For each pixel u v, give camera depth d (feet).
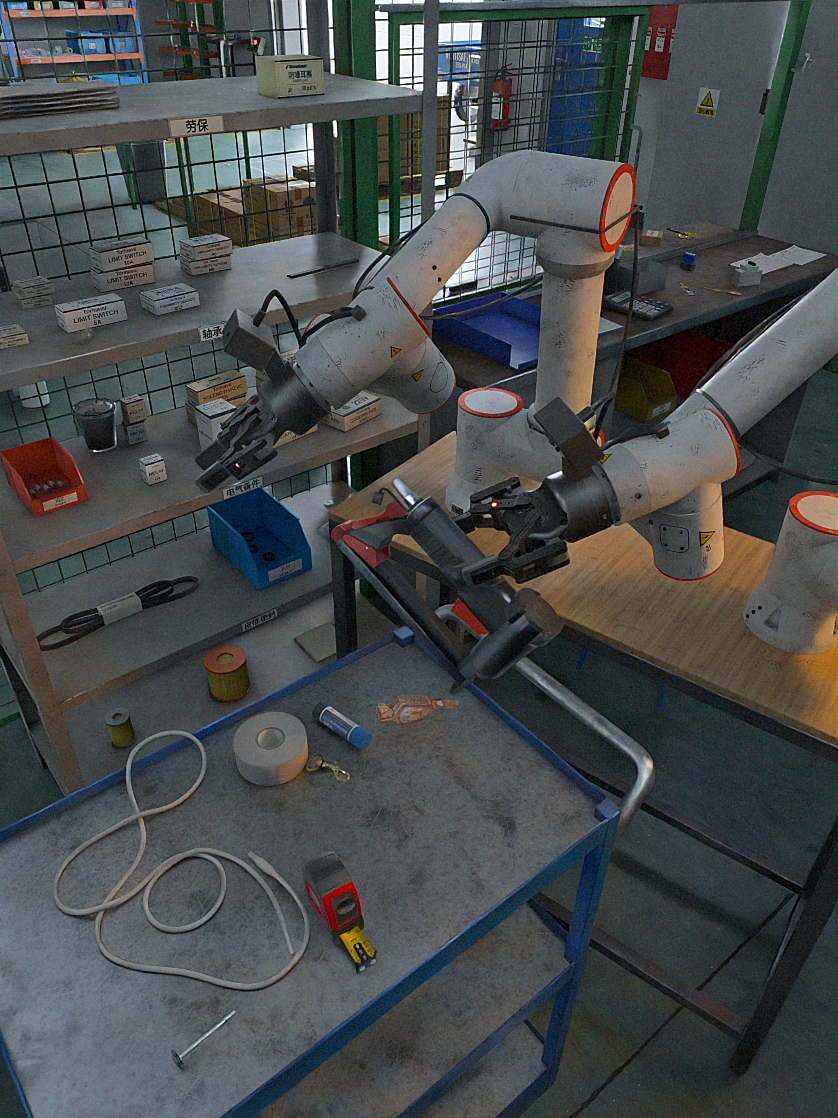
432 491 5.434
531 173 3.860
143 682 7.564
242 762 3.597
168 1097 2.647
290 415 3.083
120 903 3.175
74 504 5.453
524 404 7.216
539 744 3.793
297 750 3.632
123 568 6.867
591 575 4.738
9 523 5.271
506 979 4.095
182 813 3.508
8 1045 2.762
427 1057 3.801
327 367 3.024
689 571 3.133
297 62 4.904
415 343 3.070
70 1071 2.702
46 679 5.478
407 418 6.543
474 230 3.886
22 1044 2.765
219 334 5.105
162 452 6.036
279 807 3.541
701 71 17.762
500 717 3.974
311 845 3.395
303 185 16.914
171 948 3.038
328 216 6.659
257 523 7.336
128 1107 2.622
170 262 5.995
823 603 4.110
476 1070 4.794
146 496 5.556
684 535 3.014
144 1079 2.687
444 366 3.381
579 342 4.251
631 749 3.665
